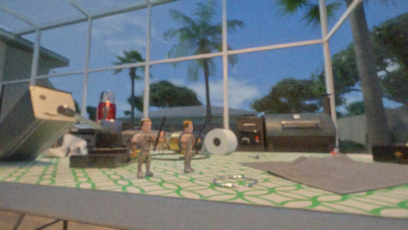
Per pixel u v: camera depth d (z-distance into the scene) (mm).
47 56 5006
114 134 418
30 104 400
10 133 429
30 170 355
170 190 216
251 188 225
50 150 584
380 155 466
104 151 390
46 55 4946
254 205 173
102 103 878
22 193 254
